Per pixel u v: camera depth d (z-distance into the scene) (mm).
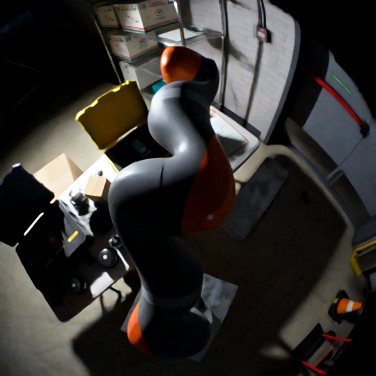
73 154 2157
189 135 333
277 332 1275
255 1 444
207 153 313
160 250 367
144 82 2019
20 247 989
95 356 1467
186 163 309
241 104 1678
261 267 1493
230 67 1379
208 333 486
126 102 960
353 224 1353
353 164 1050
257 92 1384
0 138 2430
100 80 2550
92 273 965
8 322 1678
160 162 323
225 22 926
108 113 950
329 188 1537
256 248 1548
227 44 1155
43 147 2306
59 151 2219
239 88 1522
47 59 2609
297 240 1488
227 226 1636
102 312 1597
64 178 1436
